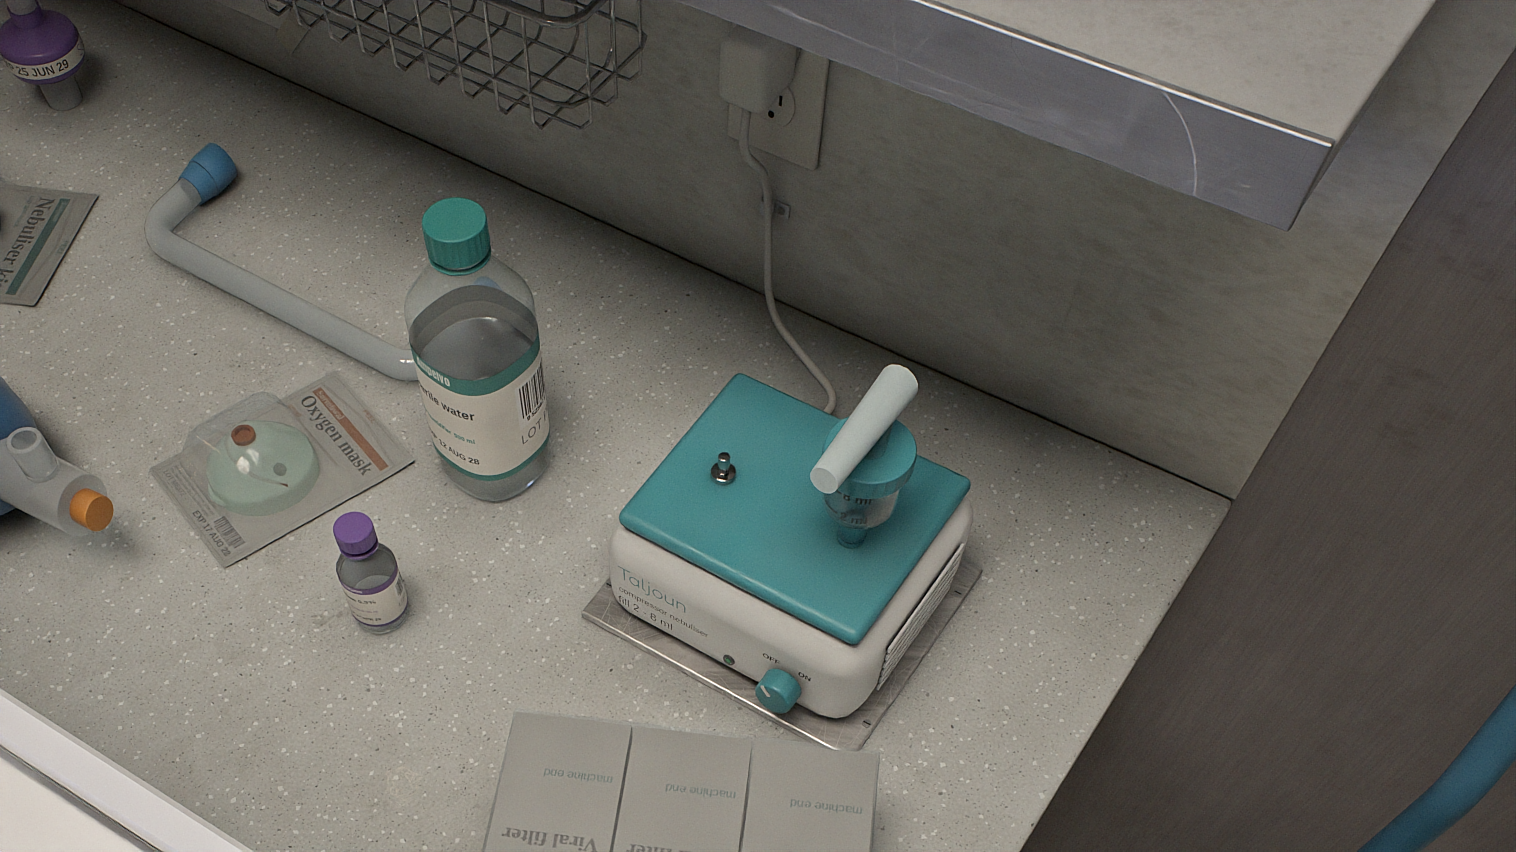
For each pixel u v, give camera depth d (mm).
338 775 790
